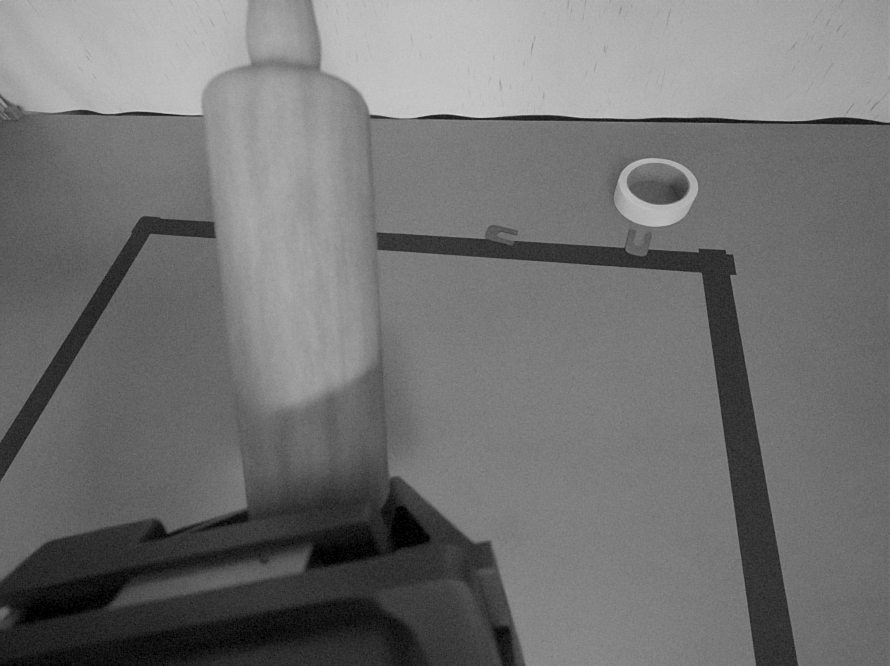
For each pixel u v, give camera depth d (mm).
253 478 118
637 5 575
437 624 71
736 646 375
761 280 542
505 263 596
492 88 703
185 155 785
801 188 604
